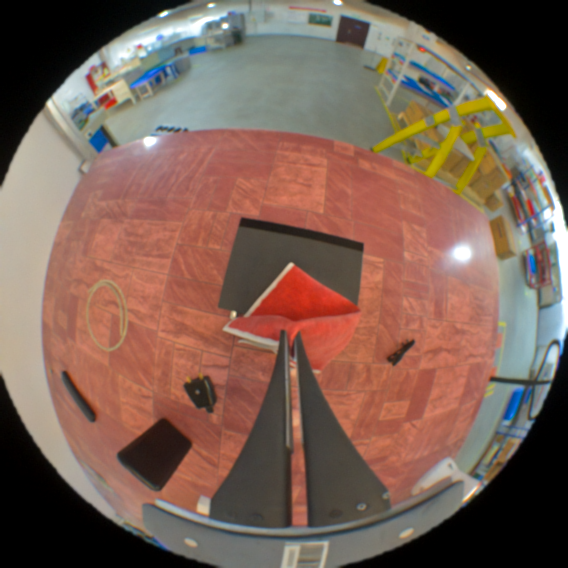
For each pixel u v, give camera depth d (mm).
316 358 228
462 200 327
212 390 233
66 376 213
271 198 301
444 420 230
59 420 173
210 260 281
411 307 274
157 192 303
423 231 300
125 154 330
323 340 166
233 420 239
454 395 241
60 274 269
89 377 233
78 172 305
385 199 309
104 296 266
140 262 278
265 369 255
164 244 284
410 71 1502
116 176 315
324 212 299
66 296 260
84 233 288
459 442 207
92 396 224
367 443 230
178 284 273
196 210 296
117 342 252
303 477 216
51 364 220
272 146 324
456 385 245
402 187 317
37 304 227
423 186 322
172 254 282
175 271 277
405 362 258
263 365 256
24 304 161
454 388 244
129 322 260
